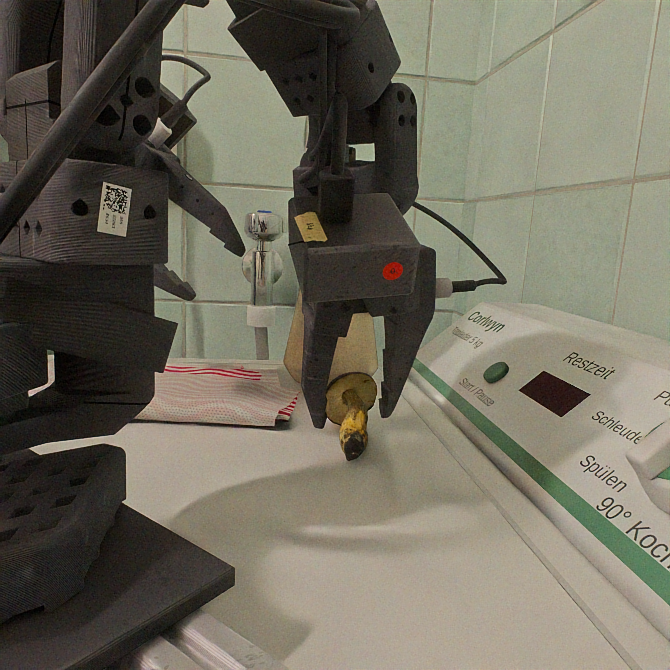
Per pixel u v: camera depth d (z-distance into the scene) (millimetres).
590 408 282
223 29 657
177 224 692
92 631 118
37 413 166
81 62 138
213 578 139
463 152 725
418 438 316
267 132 686
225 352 731
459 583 185
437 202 733
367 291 201
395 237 194
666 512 205
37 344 156
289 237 222
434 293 288
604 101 438
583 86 468
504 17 628
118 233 156
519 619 169
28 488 143
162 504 225
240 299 721
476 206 692
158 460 267
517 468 281
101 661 114
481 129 684
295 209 207
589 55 460
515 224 585
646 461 198
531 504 246
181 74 660
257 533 208
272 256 658
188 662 119
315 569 188
